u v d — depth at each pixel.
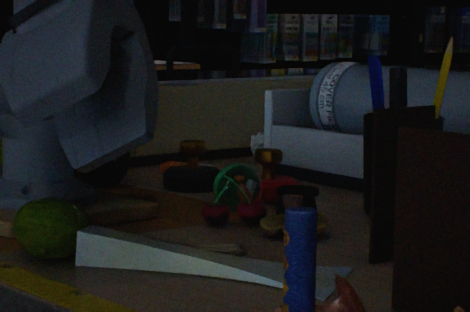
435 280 0.723
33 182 1.029
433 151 0.717
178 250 0.851
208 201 1.163
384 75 1.279
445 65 1.061
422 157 0.723
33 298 0.773
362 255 0.918
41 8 0.806
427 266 0.727
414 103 1.227
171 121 1.429
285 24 4.321
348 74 1.319
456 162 0.704
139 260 0.853
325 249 0.939
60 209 0.870
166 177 1.227
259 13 4.231
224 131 1.485
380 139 0.878
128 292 0.789
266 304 0.763
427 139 0.719
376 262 0.890
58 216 0.866
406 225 0.738
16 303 0.791
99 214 1.016
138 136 0.787
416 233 0.732
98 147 0.798
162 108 1.418
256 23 4.232
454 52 5.273
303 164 1.304
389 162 0.887
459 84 1.194
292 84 1.551
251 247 0.943
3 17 3.792
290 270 0.639
